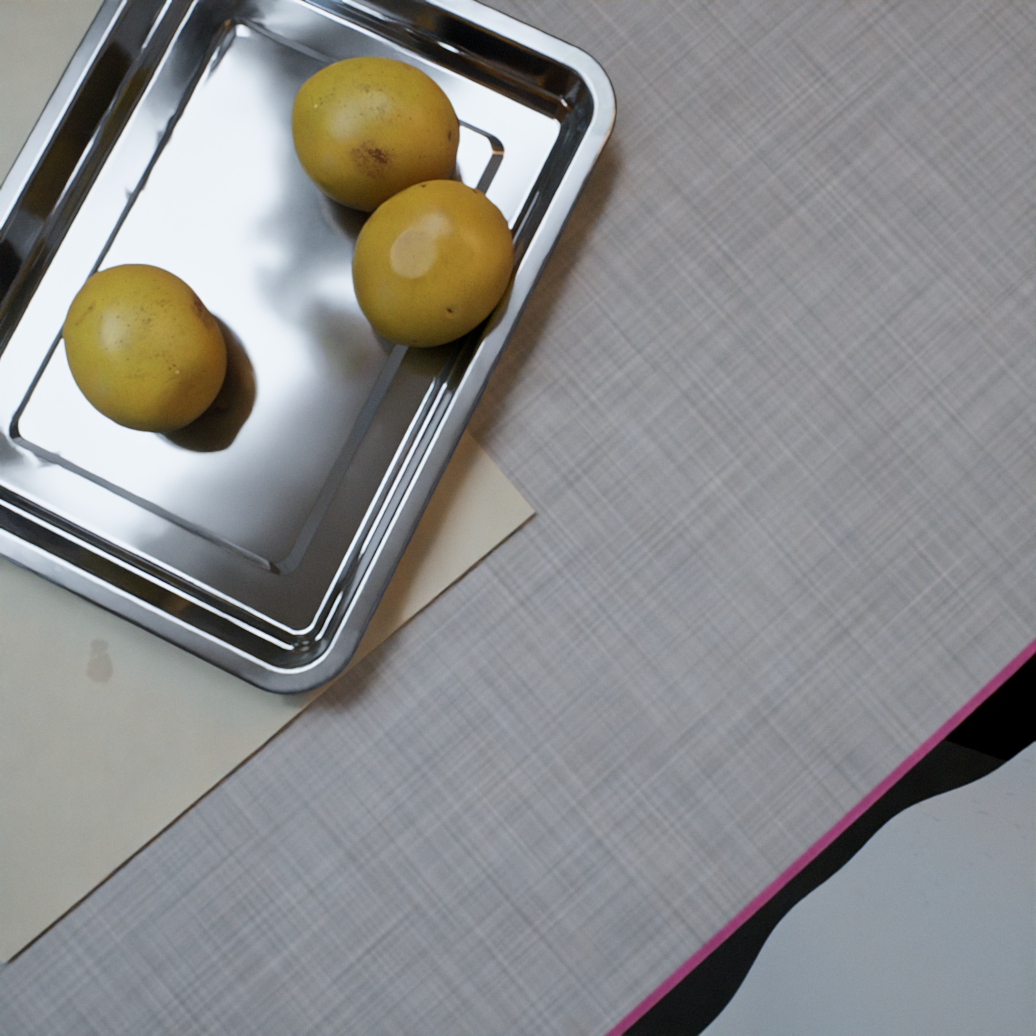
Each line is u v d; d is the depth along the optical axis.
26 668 0.500
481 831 0.496
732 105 0.532
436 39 0.520
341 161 0.461
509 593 0.507
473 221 0.452
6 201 0.494
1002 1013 0.329
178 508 0.503
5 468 0.509
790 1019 0.425
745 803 0.497
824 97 0.532
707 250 0.524
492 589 0.508
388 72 0.461
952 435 0.515
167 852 0.495
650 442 0.515
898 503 0.511
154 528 0.506
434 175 0.476
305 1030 0.487
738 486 0.512
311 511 0.503
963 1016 0.341
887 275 0.523
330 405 0.508
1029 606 0.506
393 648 0.505
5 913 0.489
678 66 0.534
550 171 0.514
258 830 0.496
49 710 0.498
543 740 0.500
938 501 0.512
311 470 0.505
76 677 0.500
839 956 0.426
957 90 0.532
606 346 0.519
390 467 0.509
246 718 0.498
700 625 0.506
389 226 0.452
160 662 0.500
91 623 0.502
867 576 0.508
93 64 0.501
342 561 0.504
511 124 0.526
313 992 0.489
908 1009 0.363
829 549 0.509
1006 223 0.525
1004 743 1.241
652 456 0.514
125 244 0.516
